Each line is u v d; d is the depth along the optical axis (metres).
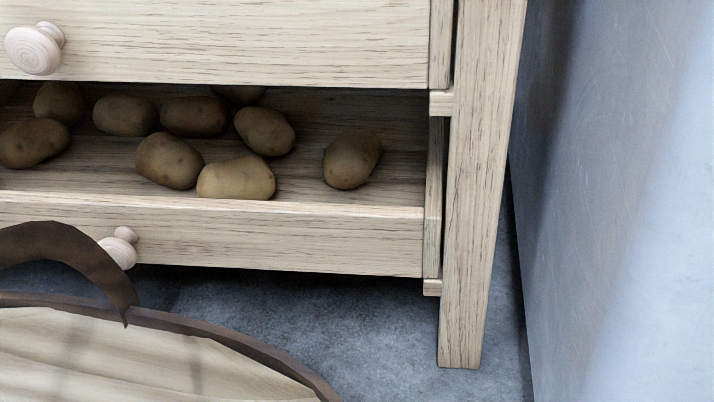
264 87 0.758
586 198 0.390
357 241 0.536
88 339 0.558
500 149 0.456
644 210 0.287
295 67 0.436
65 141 0.687
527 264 0.614
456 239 0.517
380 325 0.672
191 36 0.430
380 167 0.662
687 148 0.252
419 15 0.403
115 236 0.560
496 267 0.727
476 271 0.538
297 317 0.685
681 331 0.301
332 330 0.670
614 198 0.331
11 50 0.416
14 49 0.415
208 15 0.419
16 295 0.561
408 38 0.414
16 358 0.567
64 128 0.688
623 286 0.315
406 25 0.408
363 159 0.611
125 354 0.551
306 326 0.675
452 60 0.468
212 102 0.698
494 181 0.475
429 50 0.419
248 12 0.414
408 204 0.617
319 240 0.540
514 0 0.386
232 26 0.422
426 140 0.694
